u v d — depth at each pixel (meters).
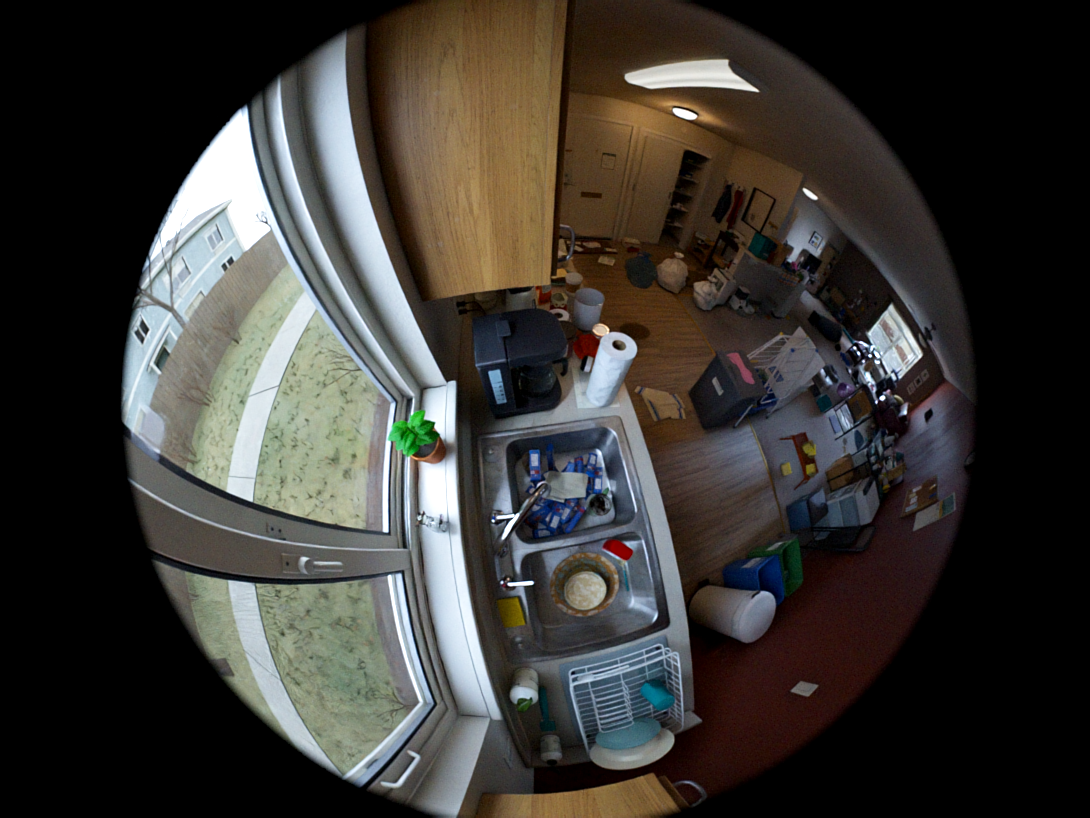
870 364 2.627
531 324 0.680
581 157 2.266
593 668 0.470
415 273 0.452
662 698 0.307
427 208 0.335
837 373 2.376
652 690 0.361
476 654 0.360
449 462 0.595
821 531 1.217
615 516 0.895
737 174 2.033
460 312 0.912
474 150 0.259
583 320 1.062
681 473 1.721
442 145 0.234
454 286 0.511
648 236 3.538
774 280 2.600
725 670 0.531
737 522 1.506
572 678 0.450
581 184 2.654
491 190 0.337
